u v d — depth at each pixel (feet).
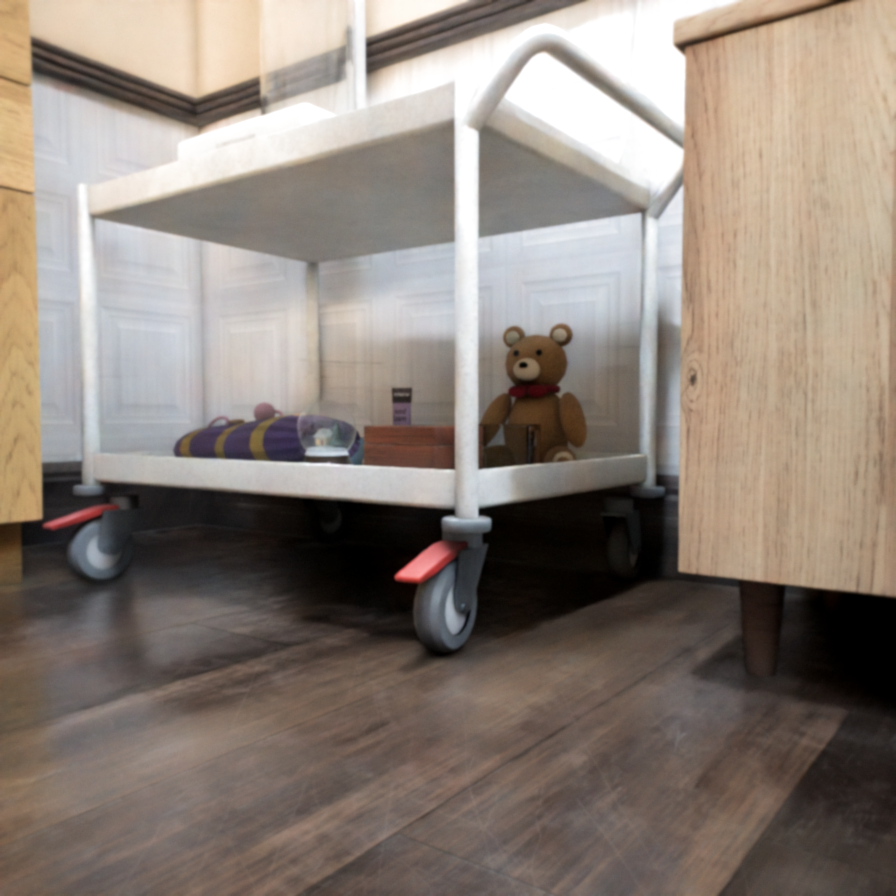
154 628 3.264
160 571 4.462
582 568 4.525
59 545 5.376
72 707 2.386
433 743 2.112
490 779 1.904
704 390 2.542
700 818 1.725
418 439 3.283
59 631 3.227
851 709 2.368
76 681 2.619
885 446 2.258
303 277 5.807
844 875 1.519
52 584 4.129
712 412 2.530
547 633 3.177
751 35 2.432
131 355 6.001
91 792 1.849
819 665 2.781
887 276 2.244
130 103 5.944
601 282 4.478
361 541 5.475
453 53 5.001
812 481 2.369
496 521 4.845
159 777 1.922
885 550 2.267
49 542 5.482
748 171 2.447
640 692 2.502
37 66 5.365
